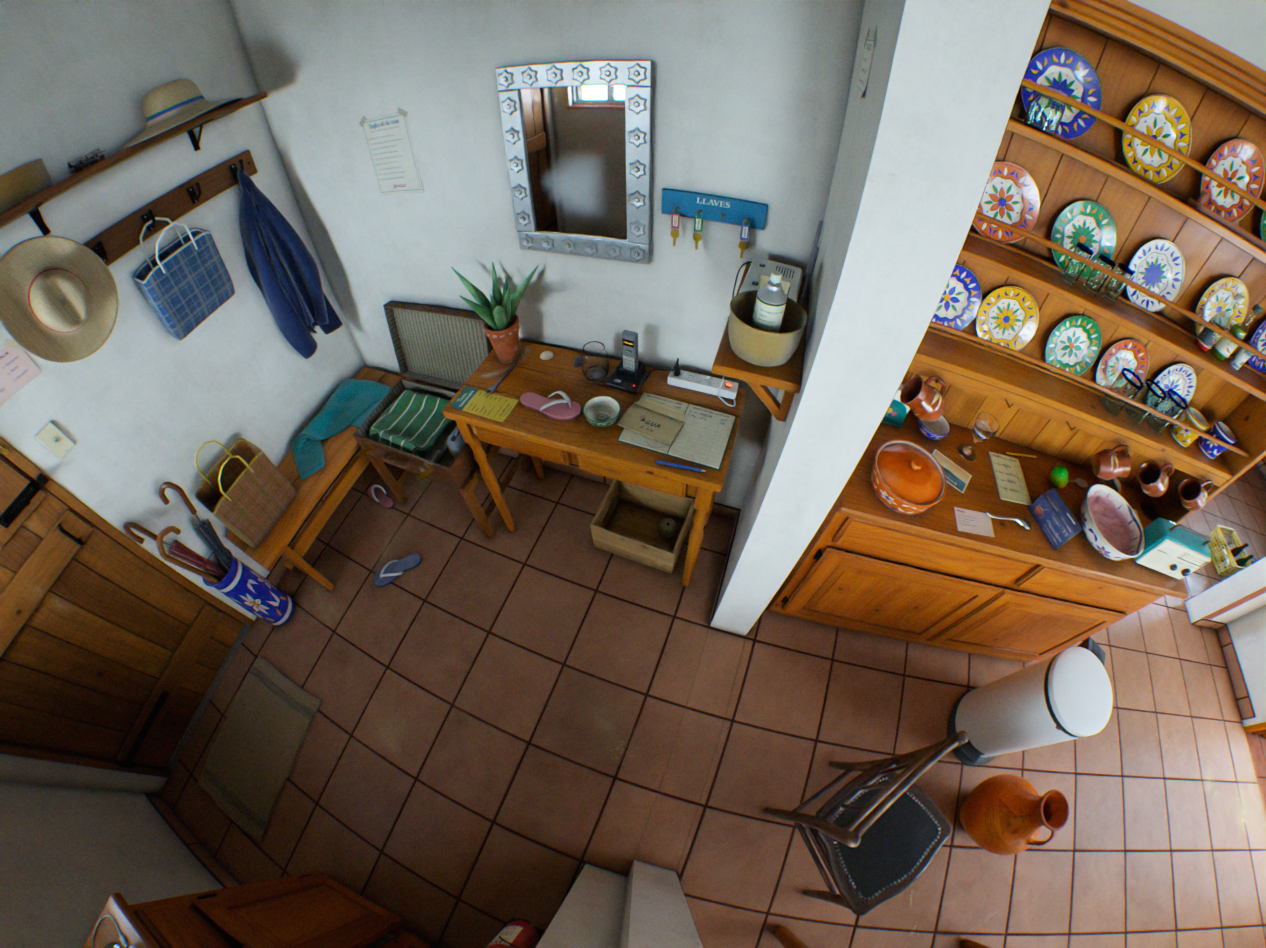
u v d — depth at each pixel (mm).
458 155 1108
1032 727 974
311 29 817
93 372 790
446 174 1167
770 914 997
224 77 858
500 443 1412
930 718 1408
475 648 1642
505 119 976
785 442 853
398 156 1145
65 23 375
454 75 911
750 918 992
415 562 1858
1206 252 531
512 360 1507
